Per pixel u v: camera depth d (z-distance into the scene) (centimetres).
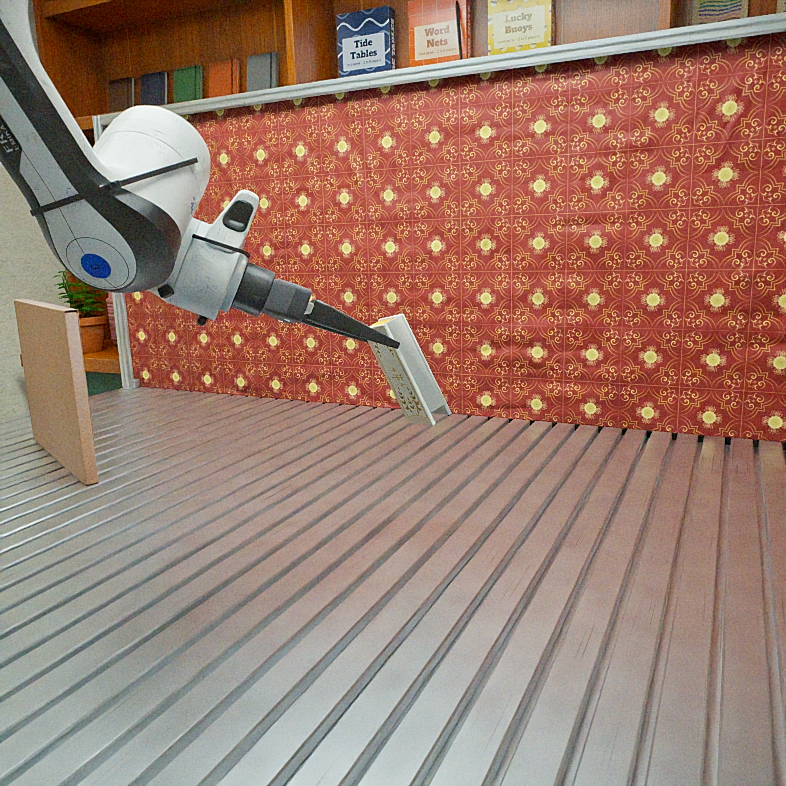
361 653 54.4
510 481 91.7
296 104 129.5
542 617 58.7
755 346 103.8
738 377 105.7
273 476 96.6
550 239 114.0
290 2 155.3
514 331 119.9
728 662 51.6
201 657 54.5
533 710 47.2
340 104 125.6
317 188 131.2
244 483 94.2
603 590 62.8
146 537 78.4
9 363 195.0
